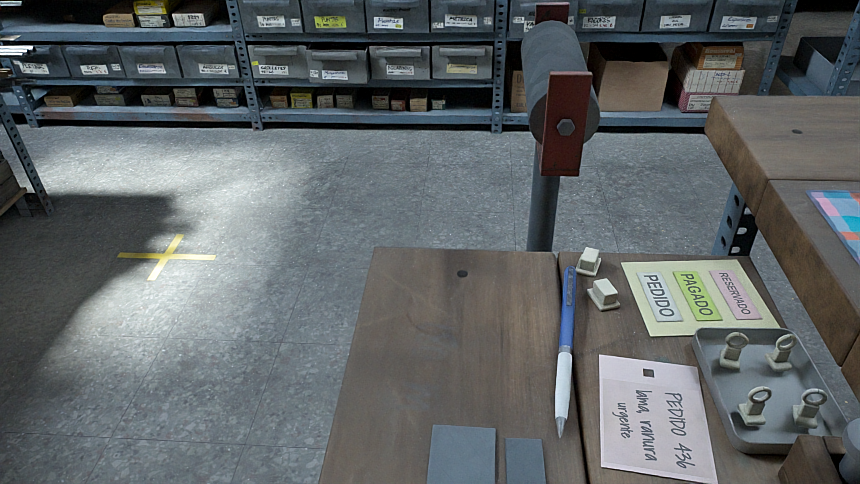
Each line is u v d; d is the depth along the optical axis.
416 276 0.461
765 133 0.537
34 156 2.419
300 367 1.530
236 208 2.093
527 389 0.376
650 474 0.329
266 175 2.259
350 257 1.868
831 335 0.389
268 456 1.334
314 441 1.361
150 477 1.302
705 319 0.416
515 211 2.035
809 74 2.255
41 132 2.581
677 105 2.446
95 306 1.726
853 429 0.281
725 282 0.445
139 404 1.453
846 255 0.405
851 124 0.546
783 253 0.453
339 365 1.532
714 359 0.389
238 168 2.304
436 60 2.296
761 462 0.333
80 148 2.461
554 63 0.463
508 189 2.141
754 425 0.350
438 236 1.939
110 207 2.119
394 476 0.332
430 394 0.374
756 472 0.329
